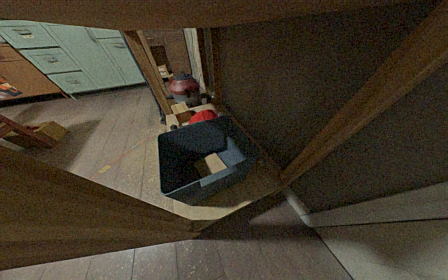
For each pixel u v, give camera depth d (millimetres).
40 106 1576
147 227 158
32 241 71
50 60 1351
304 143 415
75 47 1357
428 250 231
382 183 261
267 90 503
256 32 459
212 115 694
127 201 138
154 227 174
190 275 429
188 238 443
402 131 214
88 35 1334
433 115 183
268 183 488
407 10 176
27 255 80
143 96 1705
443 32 124
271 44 413
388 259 295
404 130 212
